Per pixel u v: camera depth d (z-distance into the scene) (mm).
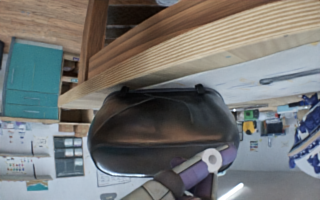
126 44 430
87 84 402
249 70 230
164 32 338
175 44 217
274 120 2560
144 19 1306
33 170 1986
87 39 602
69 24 1520
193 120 250
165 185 106
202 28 190
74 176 2395
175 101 287
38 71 1691
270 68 217
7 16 1108
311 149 321
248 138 5130
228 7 242
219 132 237
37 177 1931
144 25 386
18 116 1494
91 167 2625
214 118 256
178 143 235
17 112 1490
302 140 353
